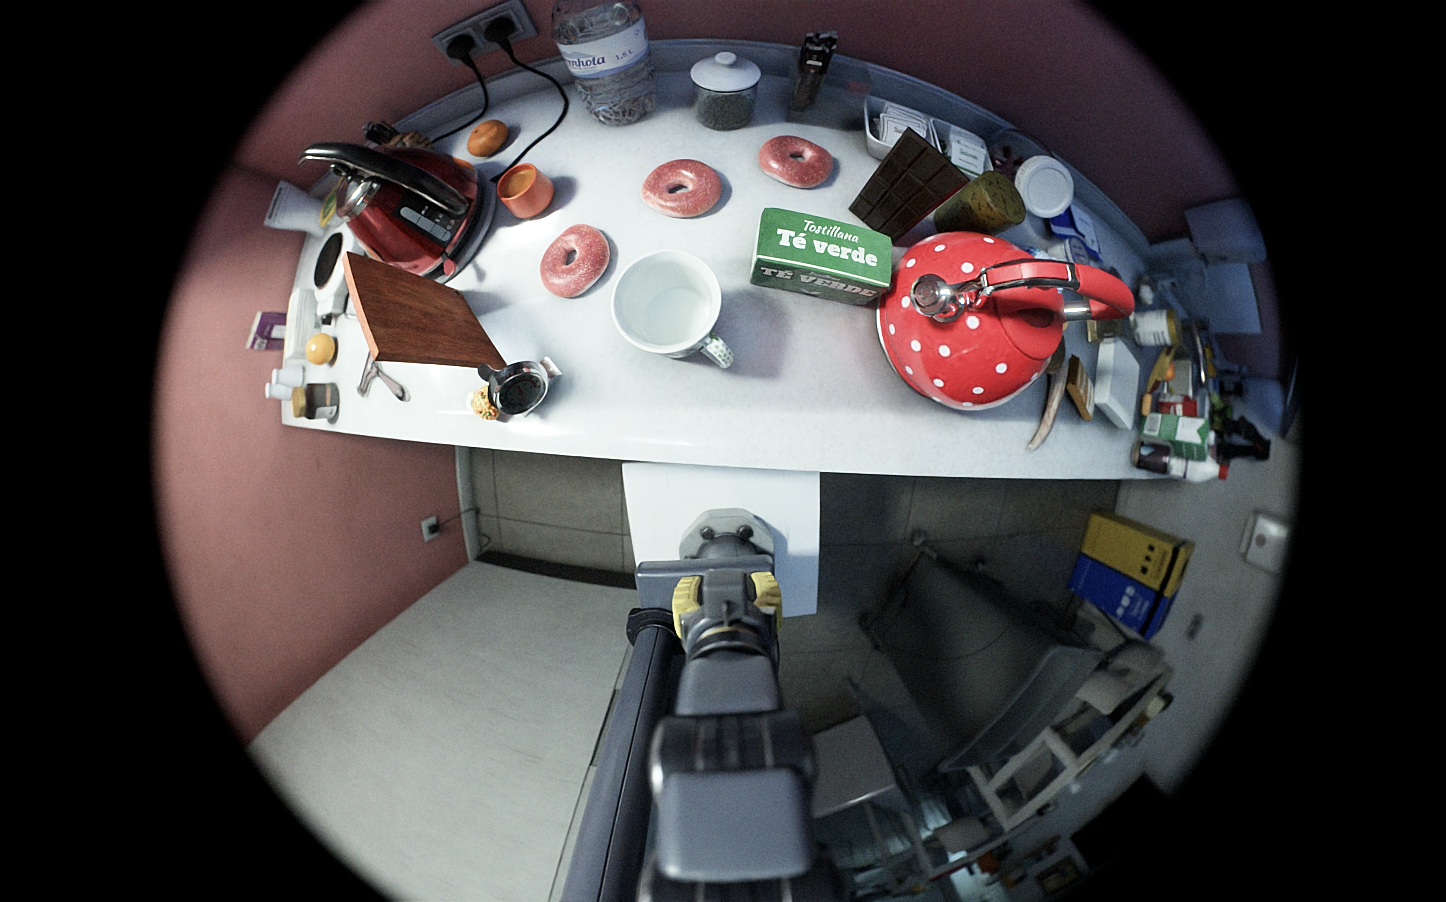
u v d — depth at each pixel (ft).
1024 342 0.737
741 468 1.895
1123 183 0.689
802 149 1.078
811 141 1.120
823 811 2.493
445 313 0.967
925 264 0.907
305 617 1.134
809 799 0.202
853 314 1.233
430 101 0.759
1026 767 2.814
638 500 1.907
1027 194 0.888
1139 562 2.997
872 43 0.717
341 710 0.843
